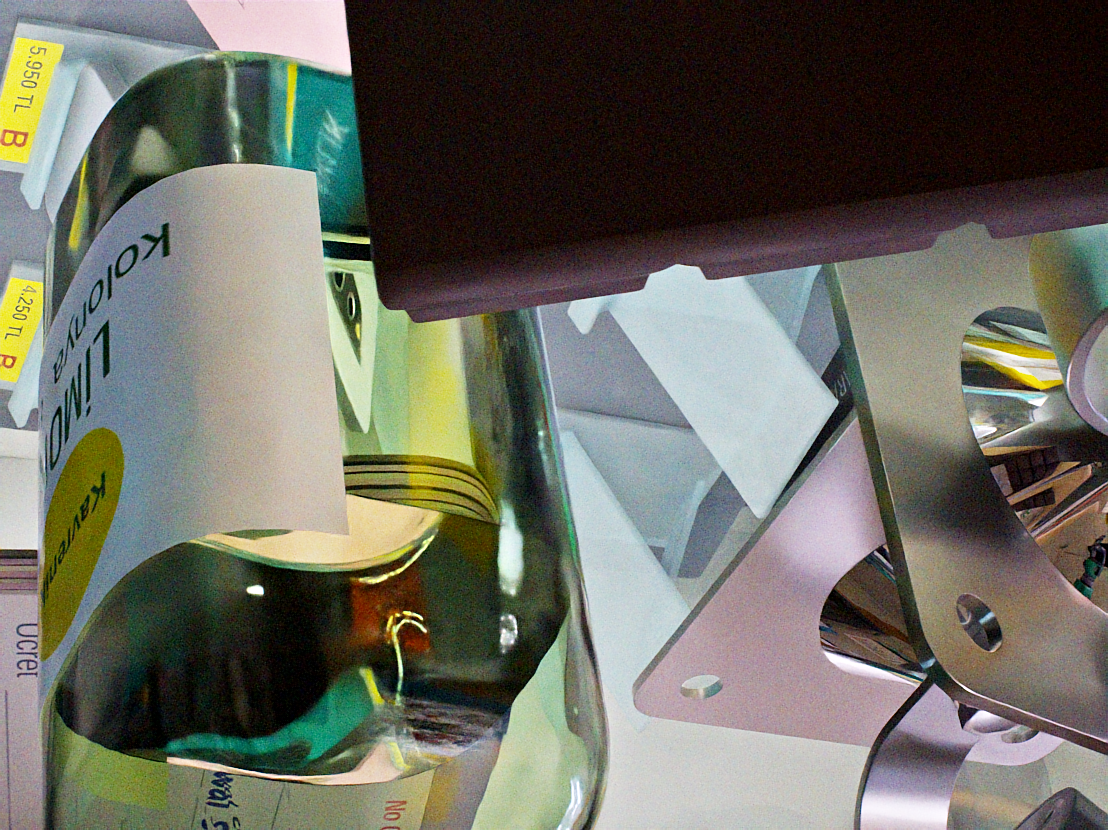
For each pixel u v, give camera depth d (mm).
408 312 144
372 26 151
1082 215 143
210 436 287
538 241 139
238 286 302
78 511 301
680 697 469
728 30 148
